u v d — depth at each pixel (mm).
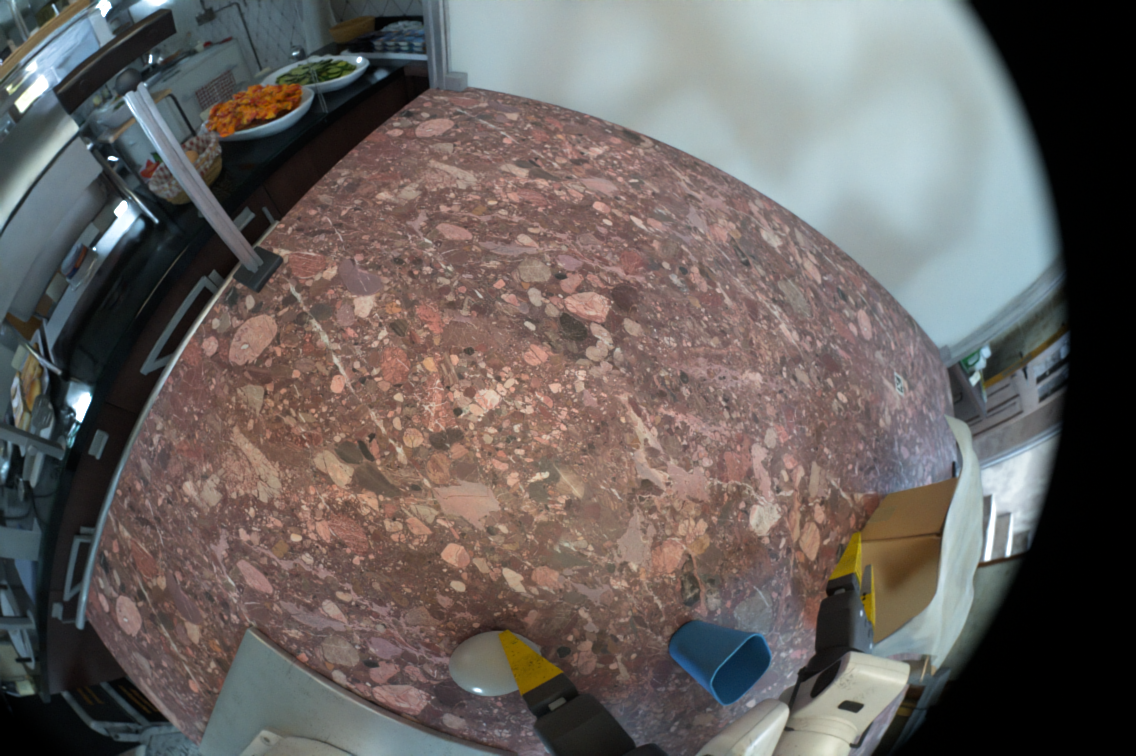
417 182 478
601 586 246
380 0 876
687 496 279
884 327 359
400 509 286
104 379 355
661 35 370
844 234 420
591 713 93
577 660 211
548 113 579
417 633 230
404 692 196
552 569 258
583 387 337
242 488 286
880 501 220
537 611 239
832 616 91
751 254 423
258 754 109
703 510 271
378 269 406
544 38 475
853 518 223
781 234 450
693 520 267
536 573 257
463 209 450
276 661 191
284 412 326
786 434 297
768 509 259
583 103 566
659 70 429
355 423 323
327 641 219
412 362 352
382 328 370
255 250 414
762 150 432
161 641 176
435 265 407
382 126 563
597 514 279
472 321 372
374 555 265
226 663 185
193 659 176
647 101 495
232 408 326
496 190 467
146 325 440
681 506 275
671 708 162
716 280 398
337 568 257
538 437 316
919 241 262
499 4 440
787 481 270
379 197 466
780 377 331
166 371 484
